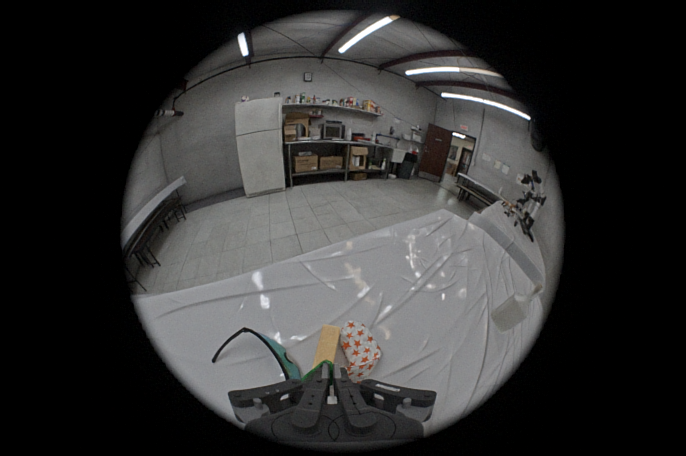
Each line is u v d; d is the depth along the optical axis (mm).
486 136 2090
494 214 783
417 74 1849
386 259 354
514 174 1695
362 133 2802
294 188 2583
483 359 110
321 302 254
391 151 2931
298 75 1634
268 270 284
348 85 2137
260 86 1487
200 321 155
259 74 1277
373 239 400
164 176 1254
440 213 603
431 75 1642
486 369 87
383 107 2546
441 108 2989
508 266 317
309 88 1934
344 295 270
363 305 254
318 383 64
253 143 1682
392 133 3276
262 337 146
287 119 1942
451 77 1309
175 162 1352
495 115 1433
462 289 272
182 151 1352
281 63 1282
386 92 2482
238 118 1308
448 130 3102
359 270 323
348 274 312
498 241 584
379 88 2363
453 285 286
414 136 3497
